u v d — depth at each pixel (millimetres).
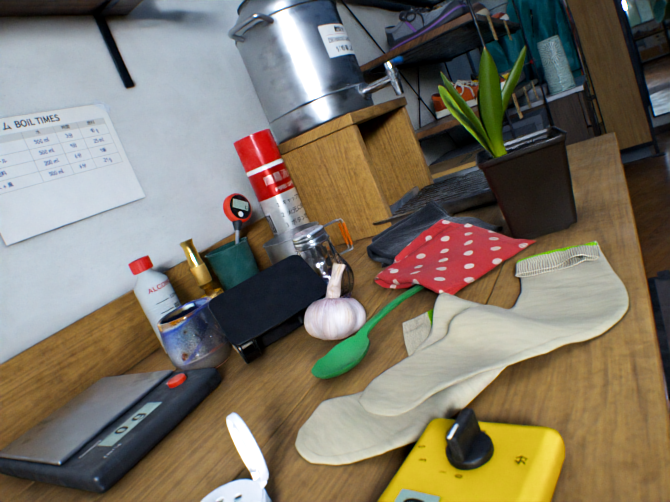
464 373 270
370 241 748
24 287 524
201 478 294
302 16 745
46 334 533
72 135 609
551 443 186
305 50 753
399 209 817
